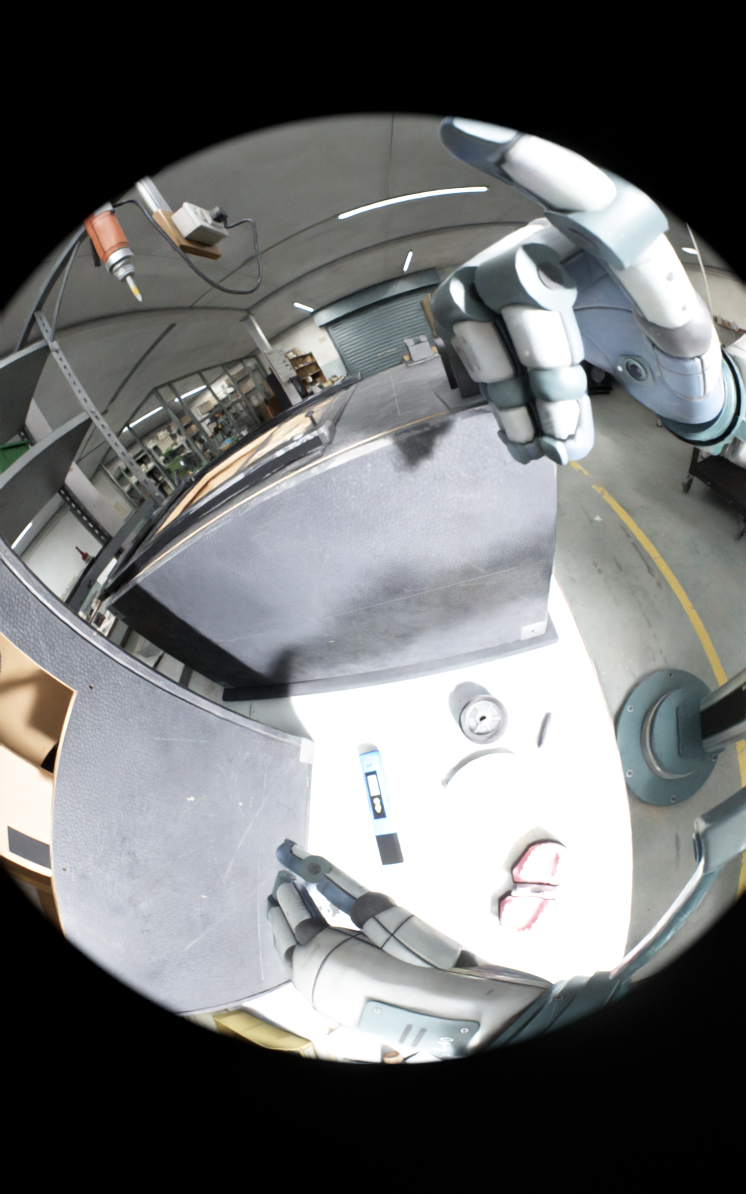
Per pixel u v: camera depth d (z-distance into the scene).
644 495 1.238
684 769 0.406
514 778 0.246
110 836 0.080
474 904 0.165
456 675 0.365
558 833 0.187
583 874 0.138
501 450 0.158
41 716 0.150
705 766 0.386
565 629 0.334
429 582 0.255
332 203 0.527
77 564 2.523
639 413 1.750
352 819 0.286
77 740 0.097
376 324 3.780
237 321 2.004
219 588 0.261
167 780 0.158
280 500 0.188
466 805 0.247
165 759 0.166
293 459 0.186
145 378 1.688
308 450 0.182
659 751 0.503
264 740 0.289
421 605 0.282
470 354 0.053
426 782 0.289
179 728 0.193
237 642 0.347
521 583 0.257
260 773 0.262
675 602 0.839
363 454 0.164
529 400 0.056
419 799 0.278
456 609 0.288
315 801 0.317
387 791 0.291
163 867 0.103
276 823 0.246
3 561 0.064
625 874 0.109
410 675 0.381
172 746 0.178
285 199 0.366
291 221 0.608
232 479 0.197
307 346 4.070
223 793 0.205
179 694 0.206
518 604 0.283
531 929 0.107
